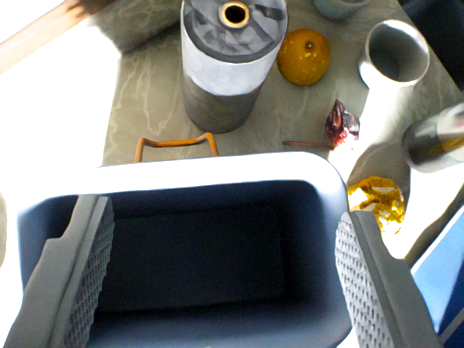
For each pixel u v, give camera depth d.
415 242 0.492
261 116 0.496
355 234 0.187
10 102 0.425
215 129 0.472
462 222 0.489
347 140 0.480
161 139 0.488
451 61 1.178
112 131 0.486
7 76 0.396
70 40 0.402
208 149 0.490
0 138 0.479
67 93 0.488
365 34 0.512
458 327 0.477
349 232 0.195
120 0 0.408
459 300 0.479
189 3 0.297
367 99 0.505
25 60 0.398
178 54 0.498
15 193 0.474
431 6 1.110
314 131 0.498
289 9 0.510
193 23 0.295
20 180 0.476
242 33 0.296
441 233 0.488
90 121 0.486
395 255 0.490
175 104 0.493
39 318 0.136
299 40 0.474
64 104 0.486
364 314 0.168
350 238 0.191
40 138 0.481
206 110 0.413
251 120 0.495
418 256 0.491
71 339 0.139
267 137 0.494
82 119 0.486
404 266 0.170
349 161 0.497
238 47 0.295
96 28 0.406
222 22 0.296
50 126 0.483
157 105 0.492
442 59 1.206
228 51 0.295
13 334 0.130
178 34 0.500
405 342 0.138
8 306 0.462
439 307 0.478
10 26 0.354
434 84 0.511
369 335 0.158
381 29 0.466
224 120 0.435
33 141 0.481
